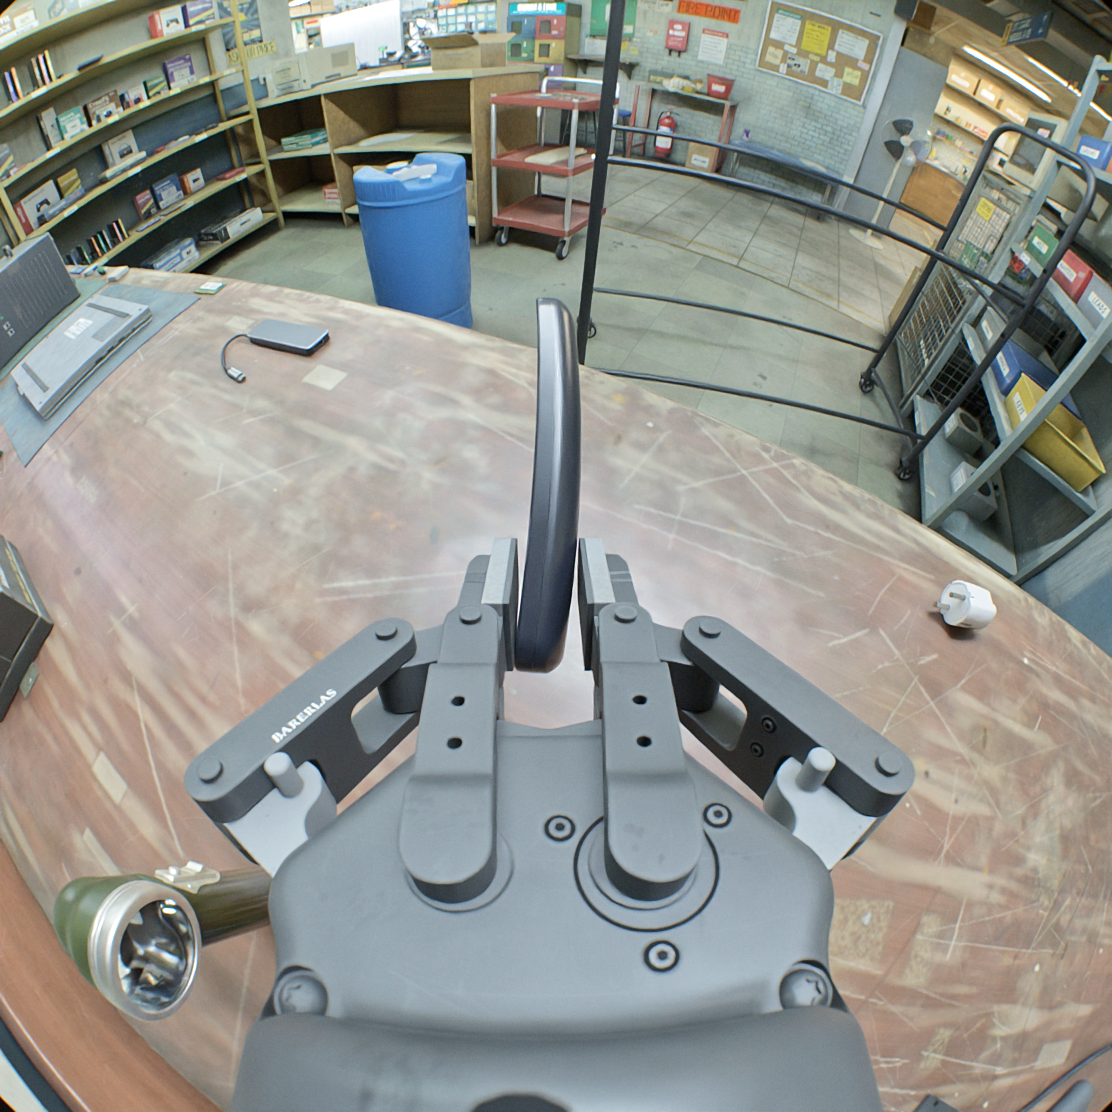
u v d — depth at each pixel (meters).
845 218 0.731
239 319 0.470
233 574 0.300
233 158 1.872
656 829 0.052
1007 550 1.138
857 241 2.772
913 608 0.316
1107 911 0.153
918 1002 0.162
